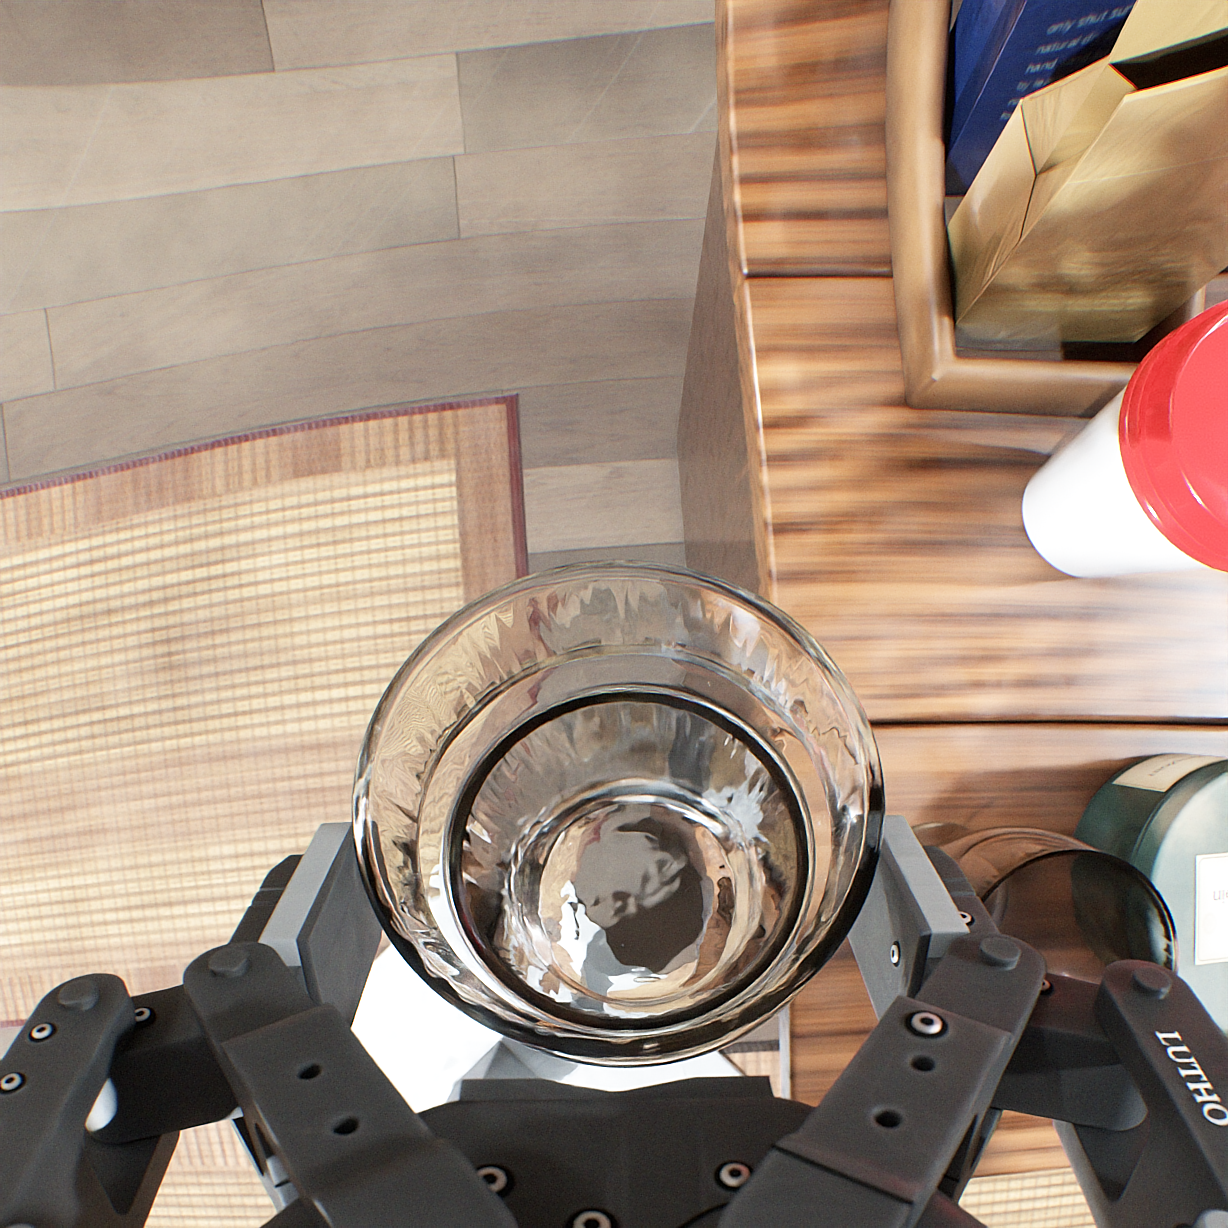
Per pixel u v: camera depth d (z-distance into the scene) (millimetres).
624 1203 84
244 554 1248
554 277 1135
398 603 1266
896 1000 98
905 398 379
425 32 1049
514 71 1058
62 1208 91
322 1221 76
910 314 348
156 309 1149
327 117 1077
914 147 314
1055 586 400
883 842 139
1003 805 429
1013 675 412
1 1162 86
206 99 1075
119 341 1162
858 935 151
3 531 1235
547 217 1110
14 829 1362
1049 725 419
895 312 367
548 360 1171
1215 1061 96
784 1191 74
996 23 287
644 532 1238
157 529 1237
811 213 356
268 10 1050
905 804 430
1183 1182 88
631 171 1089
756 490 408
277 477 1217
